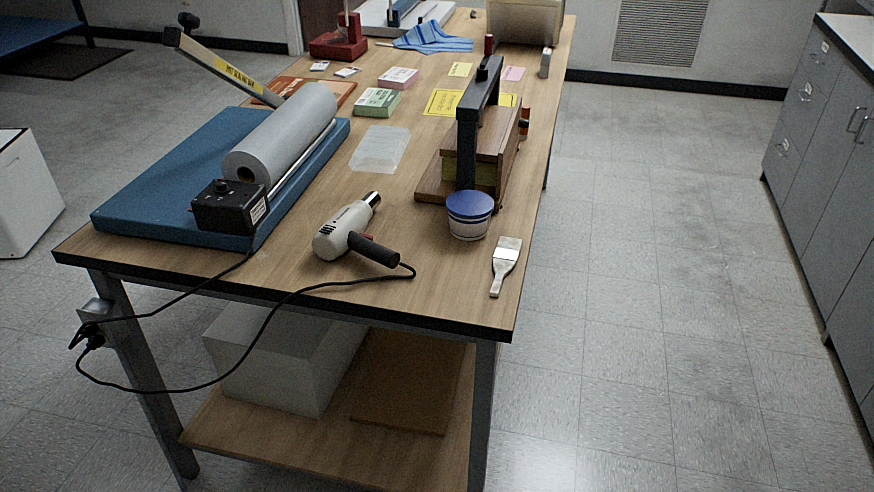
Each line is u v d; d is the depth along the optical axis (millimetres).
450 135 1392
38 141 3598
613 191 3174
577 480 1801
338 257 1221
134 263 1200
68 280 2544
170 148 3537
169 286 1274
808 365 2183
